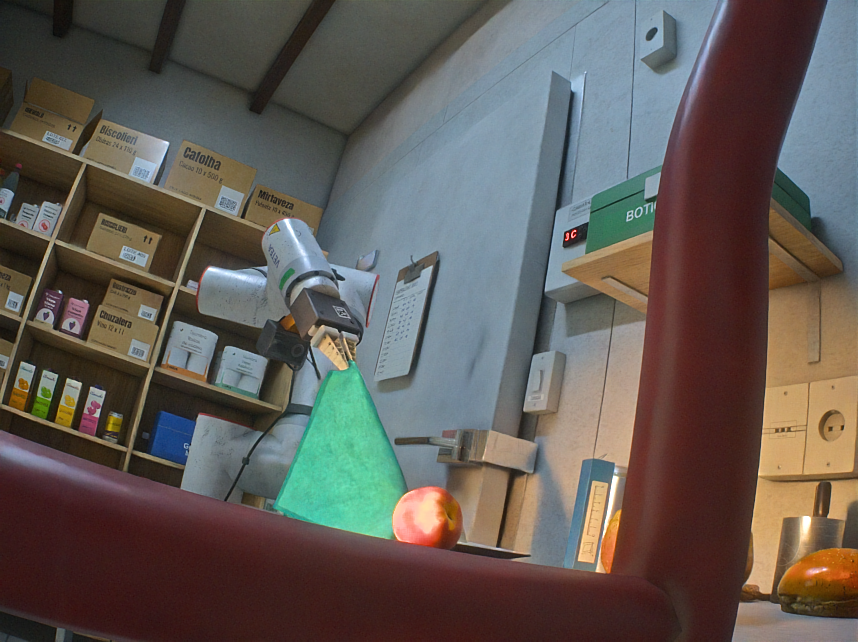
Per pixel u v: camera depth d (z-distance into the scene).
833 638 0.257
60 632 0.935
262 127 3.355
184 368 2.699
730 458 0.098
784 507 0.751
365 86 3.137
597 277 0.994
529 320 1.363
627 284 0.993
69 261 2.532
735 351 0.104
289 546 0.056
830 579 0.413
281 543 0.056
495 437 1.213
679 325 0.109
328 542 0.061
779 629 0.302
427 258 1.771
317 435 0.760
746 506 0.098
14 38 2.681
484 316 1.442
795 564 0.463
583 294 1.267
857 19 0.823
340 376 0.783
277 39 2.871
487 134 1.742
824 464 0.681
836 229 0.803
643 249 0.872
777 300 0.871
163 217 2.852
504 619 0.069
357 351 2.058
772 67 0.112
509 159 1.580
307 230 0.956
